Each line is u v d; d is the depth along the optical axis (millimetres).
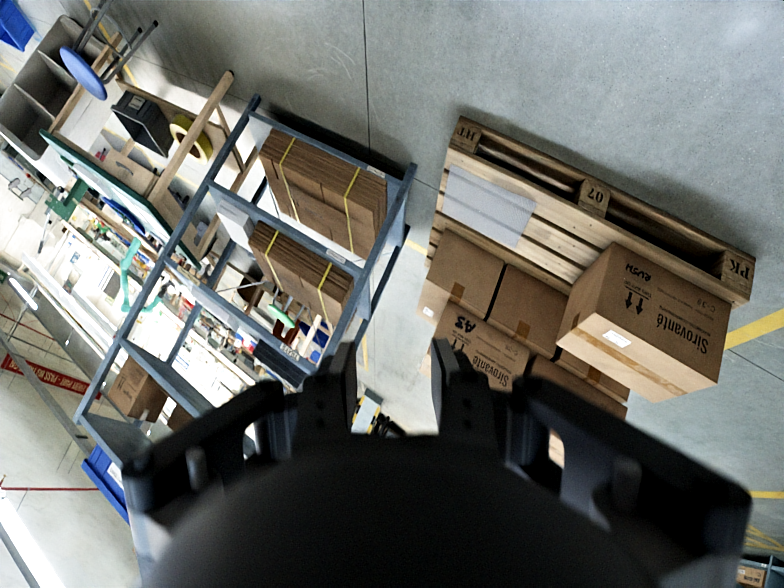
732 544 51
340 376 132
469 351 1472
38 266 5461
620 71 839
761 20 598
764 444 1396
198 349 4691
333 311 1721
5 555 3010
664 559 54
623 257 1044
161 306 4913
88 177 2009
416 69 1244
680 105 798
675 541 56
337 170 1706
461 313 1522
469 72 1125
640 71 809
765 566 2037
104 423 1735
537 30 903
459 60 1116
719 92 725
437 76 1212
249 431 9645
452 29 1054
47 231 8884
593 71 883
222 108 2294
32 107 2673
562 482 85
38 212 8945
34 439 4963
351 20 1252
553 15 852
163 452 92
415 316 2925
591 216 1064
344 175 1690
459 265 1533
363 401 6821
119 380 1707
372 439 90
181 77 2295
